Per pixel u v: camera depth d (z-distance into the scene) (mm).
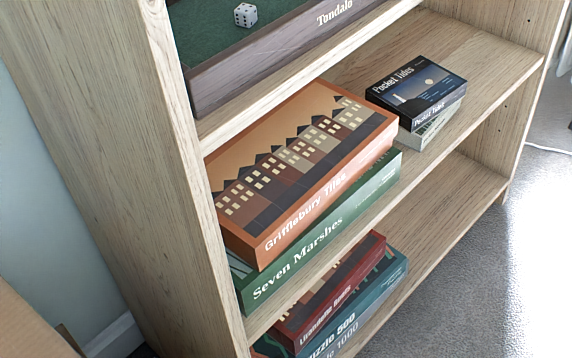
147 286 800
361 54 1048
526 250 1228
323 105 782
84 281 944
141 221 621
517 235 1255
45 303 902
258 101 477
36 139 751
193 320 717
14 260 818
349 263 949
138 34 362
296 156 718
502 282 1178
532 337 1094
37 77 586
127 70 408
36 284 870
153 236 621
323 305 898
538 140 1449
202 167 454
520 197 1327
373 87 887
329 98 791
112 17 375
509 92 972
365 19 551
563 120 1494
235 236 643
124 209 643
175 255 601
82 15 409
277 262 682
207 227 498
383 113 765
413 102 859
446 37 1071
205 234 501
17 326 553
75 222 869
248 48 462
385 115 762
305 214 680
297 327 875
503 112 1158
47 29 480
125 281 900
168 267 652
